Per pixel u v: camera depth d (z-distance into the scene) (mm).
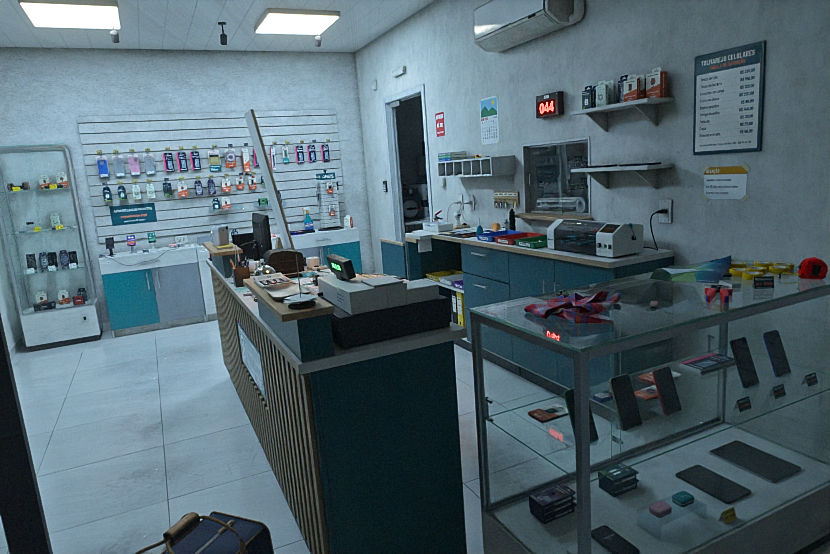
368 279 1782
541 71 3584
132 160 5531
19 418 1430
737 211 2531
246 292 2628
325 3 4494
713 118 2560
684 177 2753
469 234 4072
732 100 2467
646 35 2831
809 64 2178
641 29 2853
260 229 3228
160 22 4663
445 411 1796
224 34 4813
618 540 1656
